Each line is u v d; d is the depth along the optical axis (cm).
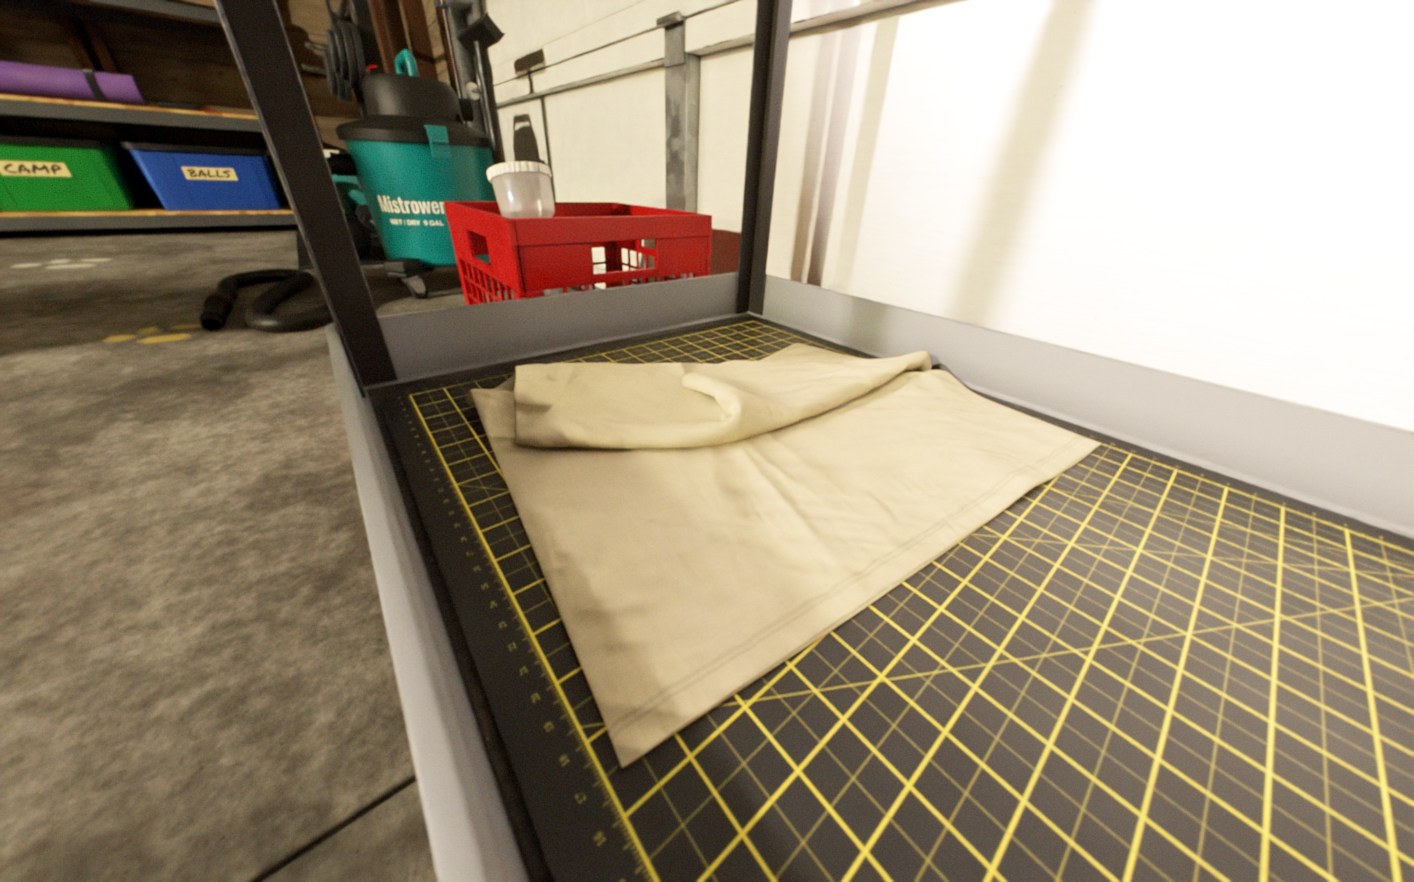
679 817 13.3
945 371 42.7
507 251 56.7
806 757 14.9
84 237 190.5
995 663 18.1
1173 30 37.1
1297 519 27.1
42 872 23.2
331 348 30.7
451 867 8.2
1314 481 29.0
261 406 67.4
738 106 73.8
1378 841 13.5
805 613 19.6
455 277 150.5
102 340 88.2
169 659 33.2
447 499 25.6
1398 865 13.0
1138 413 34.8
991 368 42.1
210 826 25.0
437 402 36.0
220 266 151.2
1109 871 12.7
